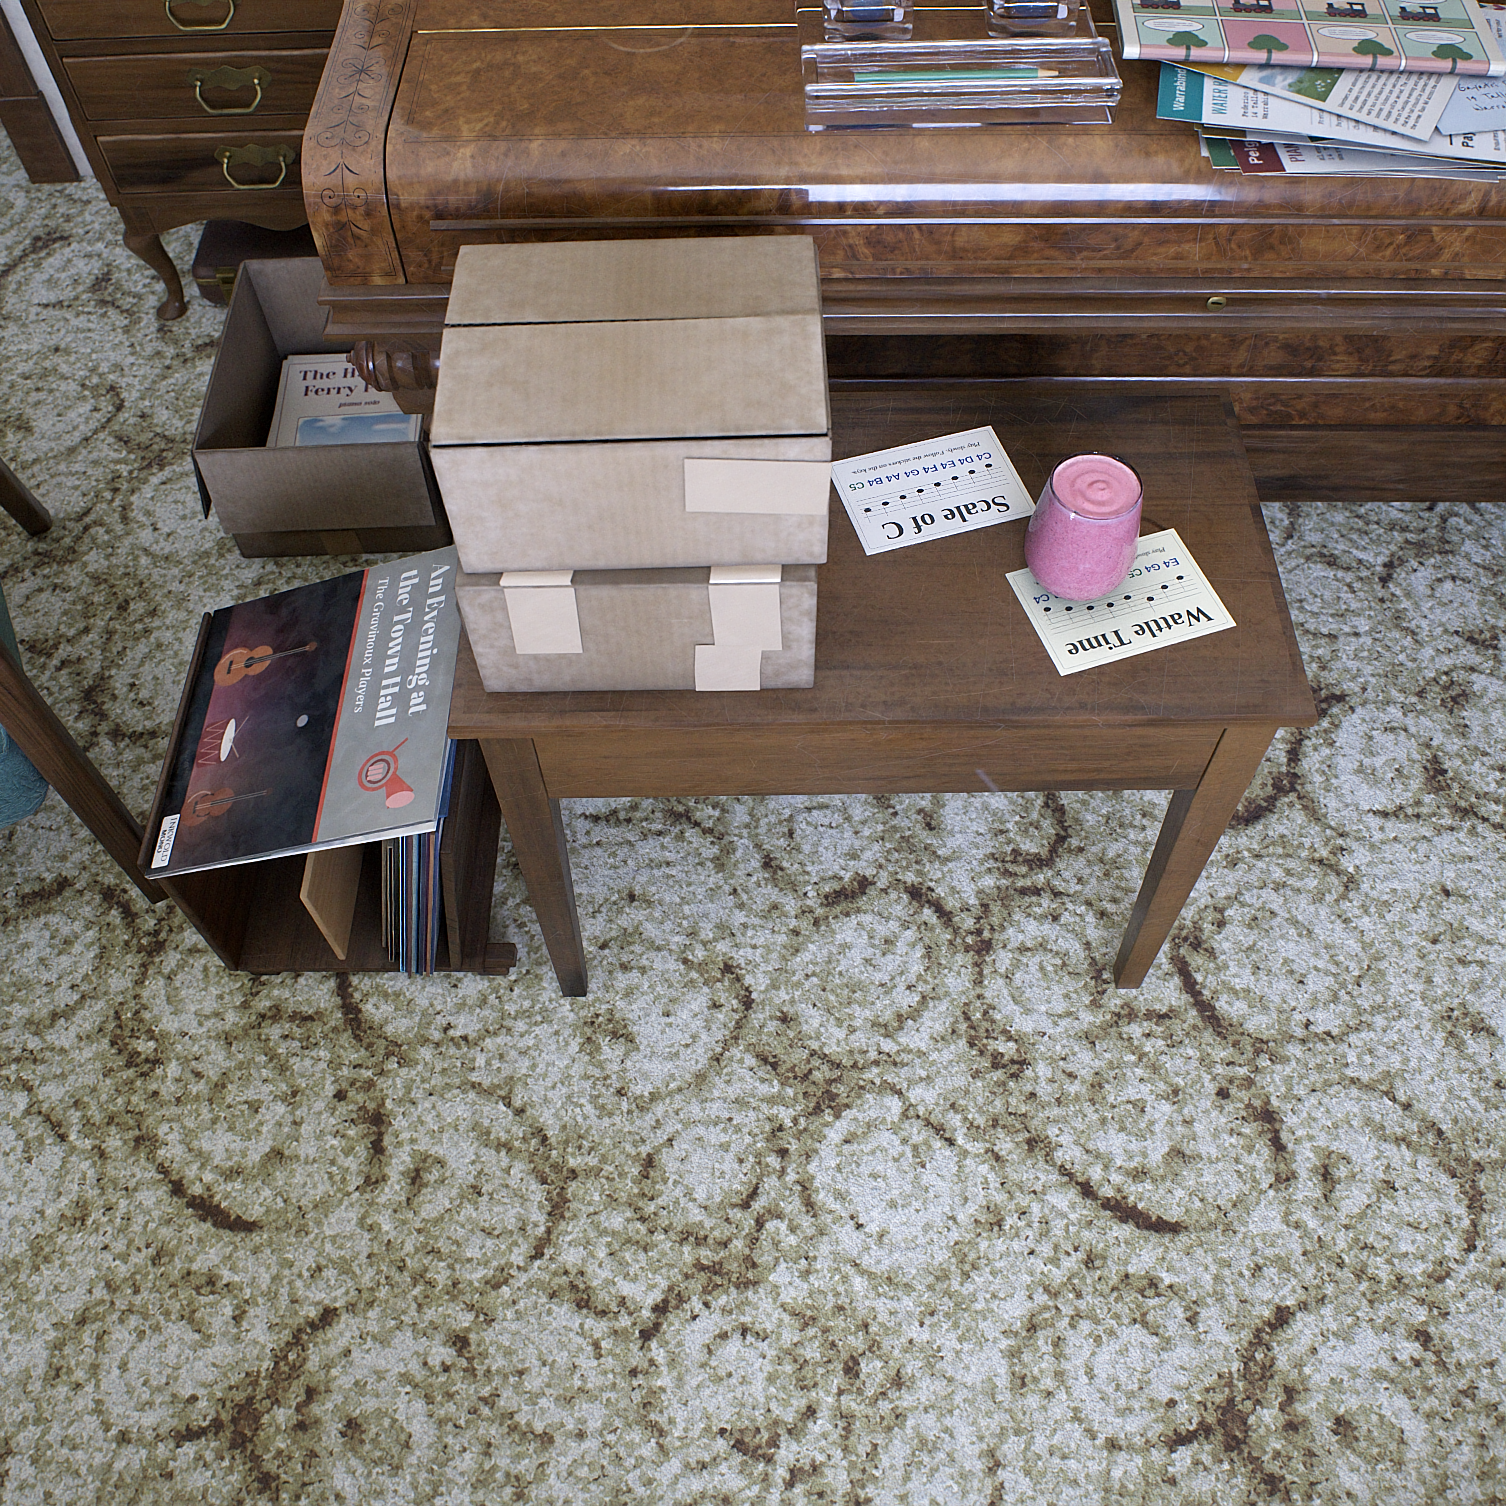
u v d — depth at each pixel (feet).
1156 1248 4.503
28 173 7.566
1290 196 3.538
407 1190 4.639
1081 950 5.072
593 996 5.004
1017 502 3.824
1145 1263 4.478
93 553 6.161
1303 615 5.878
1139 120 3.534
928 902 5.185
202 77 5.884
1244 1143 4.682
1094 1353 4.334
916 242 3.654
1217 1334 4.357
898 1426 4.231
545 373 2.902
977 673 3.525
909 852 5.299
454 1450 4.210
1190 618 3.606
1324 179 3.517
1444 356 5.373
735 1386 4.300
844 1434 4.221
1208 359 5.402
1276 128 3.343
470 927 4.990
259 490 5.713
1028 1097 4.781
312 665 4.493
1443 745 5.520
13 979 5.064
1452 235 3.612
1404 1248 4.485
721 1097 4.798
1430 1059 4.827
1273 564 3.703
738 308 2.997
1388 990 4.968
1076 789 3.841
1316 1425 4.207
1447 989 4.965
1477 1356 4.302
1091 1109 4.755
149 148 6.177
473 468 2.893
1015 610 3.631
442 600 4.426
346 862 4.941
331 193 3.558
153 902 5.213
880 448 3.948
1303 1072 4.811
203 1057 4.897
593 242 3.157
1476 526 6.133
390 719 4.235
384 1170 4.676
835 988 5.008
